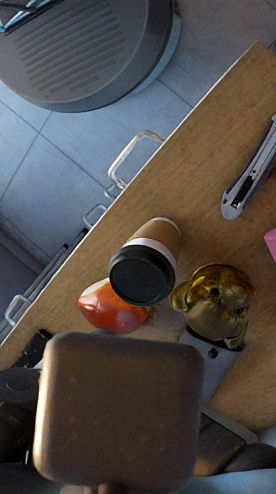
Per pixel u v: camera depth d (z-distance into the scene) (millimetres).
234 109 350
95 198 1435
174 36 956
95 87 928
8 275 1513
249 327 466
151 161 402
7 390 113
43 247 1624
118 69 888
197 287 408
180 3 1008
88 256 486
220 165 382
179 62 1108
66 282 519
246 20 979
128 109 1234
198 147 379
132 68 898
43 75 947
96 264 488
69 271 507
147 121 1236
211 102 353
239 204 386
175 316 492
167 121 1217
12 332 613
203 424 104
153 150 1280
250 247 415
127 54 862
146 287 350
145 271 341
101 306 450
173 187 409
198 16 1015
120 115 1252
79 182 1422
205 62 1085
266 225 397
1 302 1404
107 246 470
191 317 401
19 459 97
